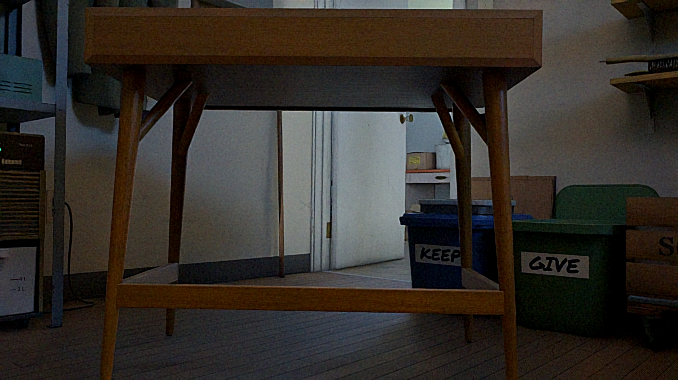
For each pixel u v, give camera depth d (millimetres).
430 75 1230
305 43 1153
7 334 1616
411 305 1180
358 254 3376
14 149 1643
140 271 2356
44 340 1555
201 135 2582
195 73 1244
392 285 2654
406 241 5526
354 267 3339
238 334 1656
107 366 1188
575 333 1711
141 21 1163
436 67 1156
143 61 1162
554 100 2277
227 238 2694
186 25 1160
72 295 2148
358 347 1530
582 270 1686
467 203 1568
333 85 1353
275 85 1363
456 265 1959
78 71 2017
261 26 1156
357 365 1363
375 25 1150
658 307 1519
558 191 2261
